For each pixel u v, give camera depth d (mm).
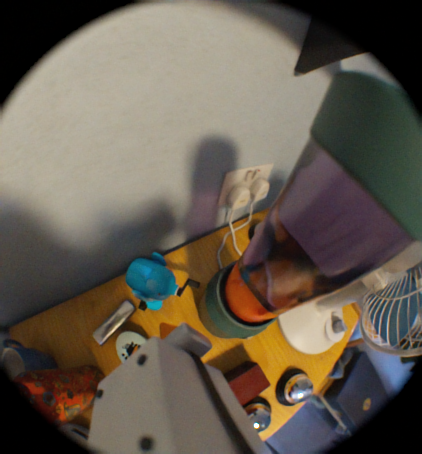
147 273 209
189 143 202
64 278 235
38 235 149
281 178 445
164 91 128
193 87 139
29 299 197
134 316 270
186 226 359
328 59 108
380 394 363
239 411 53
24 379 57
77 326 230
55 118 84
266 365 249
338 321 258
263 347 270
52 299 247
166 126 164
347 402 390
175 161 214
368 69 186
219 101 169
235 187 321
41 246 162
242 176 316
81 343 214
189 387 52
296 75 171
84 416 129
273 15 74
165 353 65
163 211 280
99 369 197
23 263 151
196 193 294
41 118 74
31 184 106
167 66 106
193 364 73
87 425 119
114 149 149
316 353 253
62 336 208
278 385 220
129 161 173
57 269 210
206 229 423
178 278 329
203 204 333
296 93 207
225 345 266
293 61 146
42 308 240
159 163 201
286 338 275
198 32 83
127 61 83
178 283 323
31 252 154
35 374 73
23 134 69
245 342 273
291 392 192
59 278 226
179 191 265
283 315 296
